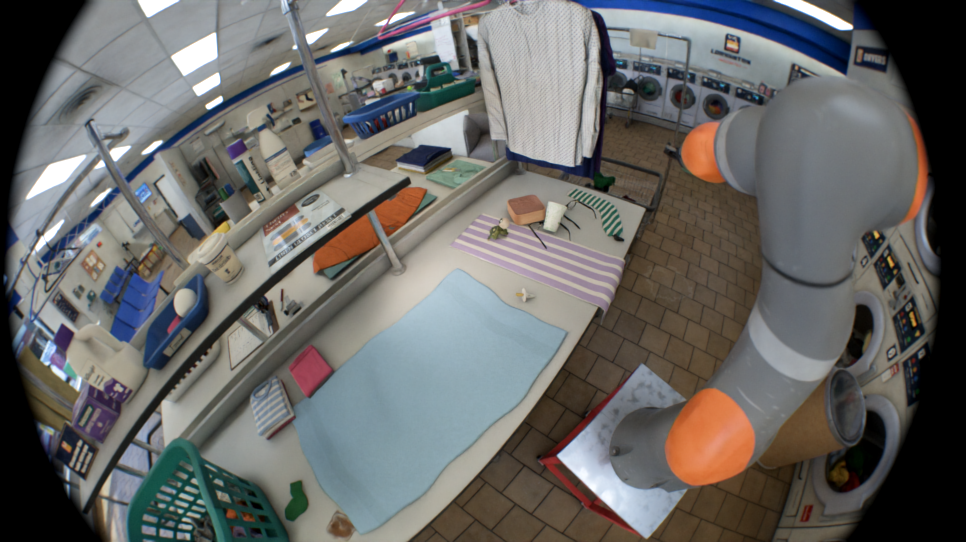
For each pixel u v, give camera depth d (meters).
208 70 2.151
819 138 0.064
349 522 0.419
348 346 0.810
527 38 0.694
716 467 0.184
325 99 0.541
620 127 4.074
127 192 0.289
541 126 0.924
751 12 1.385
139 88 0.979
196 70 1.820
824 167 0.067
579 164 0.932
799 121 0.075
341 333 0.850
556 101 0.805
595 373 1.433
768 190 0.125
